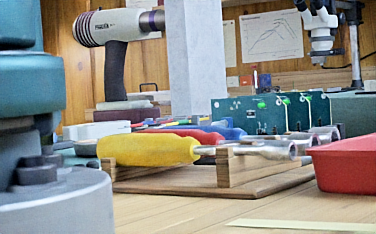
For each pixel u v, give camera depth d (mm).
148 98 2817
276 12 3069
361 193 482
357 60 2779
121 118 1251
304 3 2451
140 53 3514
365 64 2861
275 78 3077
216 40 1205
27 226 256
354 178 482
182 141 545
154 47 3462
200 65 1163
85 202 280
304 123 704
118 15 1247
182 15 1133
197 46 1157
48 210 262
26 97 277
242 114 690
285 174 555
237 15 3183
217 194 513
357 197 477
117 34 1254
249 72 3173
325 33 2492
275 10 3072
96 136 1068
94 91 3710
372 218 406
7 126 288
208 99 1180
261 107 670
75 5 3736
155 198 534
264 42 3115
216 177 566
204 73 1172
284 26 3053
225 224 421
